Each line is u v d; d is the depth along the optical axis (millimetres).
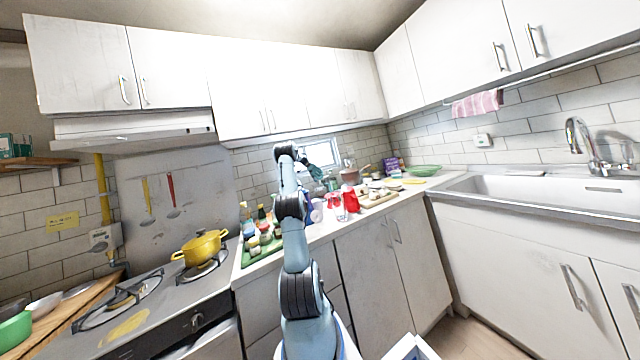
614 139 731
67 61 670
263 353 572
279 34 1155
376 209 839
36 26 654
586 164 791
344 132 1537
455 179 1061
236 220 1086
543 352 705
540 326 694
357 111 1223
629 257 505
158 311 540
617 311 541
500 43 770
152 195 943
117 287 683
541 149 893
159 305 566
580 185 765
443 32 949
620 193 695
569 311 621
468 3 842
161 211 949
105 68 708
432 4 976
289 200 504
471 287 887
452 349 841
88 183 860
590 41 597
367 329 732
